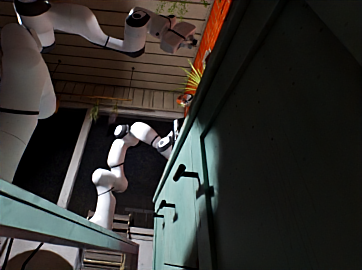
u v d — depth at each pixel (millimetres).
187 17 2006
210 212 281
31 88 513
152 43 2283
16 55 487
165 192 693
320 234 116
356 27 100
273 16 177
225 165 252
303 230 128
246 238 190
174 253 455
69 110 2759
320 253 115
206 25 2043
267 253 159
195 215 332
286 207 144
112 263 1609
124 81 2817
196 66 2291
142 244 1804
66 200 1991
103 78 2807
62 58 2581
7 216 279
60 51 2493
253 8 207
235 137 233
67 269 1674
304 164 132
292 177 141
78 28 789
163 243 624
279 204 151
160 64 2528
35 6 669
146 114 2674
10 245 1227
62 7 757
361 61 96
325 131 119
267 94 180
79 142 2377
